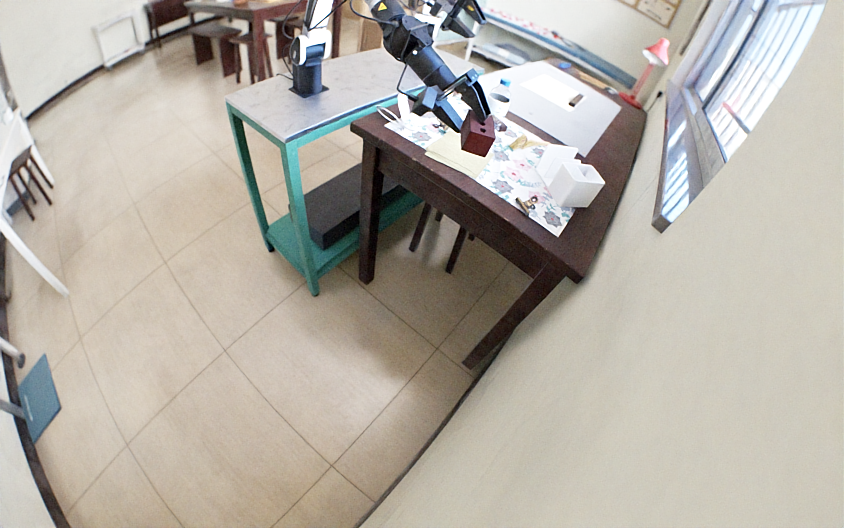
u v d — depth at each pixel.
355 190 1.295
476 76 0.493
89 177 1.355
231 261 1.278
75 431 0.681
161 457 0.786
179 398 0.924
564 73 1.380
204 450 0.855
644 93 2.532
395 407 1.099
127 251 1.173
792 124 0.123
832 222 0.071
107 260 1.116
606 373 0.268
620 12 2.109
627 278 0.386
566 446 0.237
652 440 0.144
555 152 0.714
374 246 1.162
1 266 0.780
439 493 0.448
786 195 0.120
